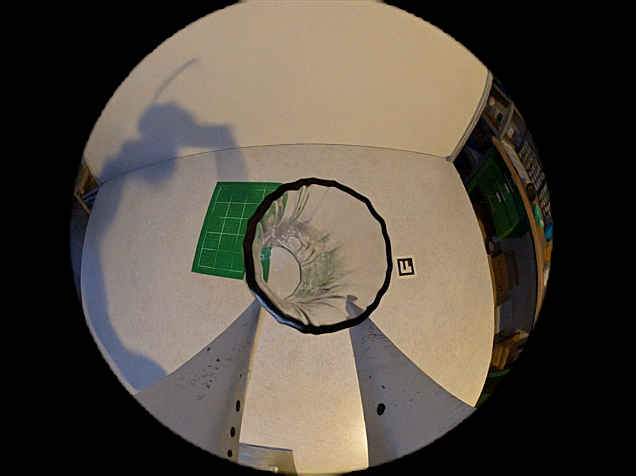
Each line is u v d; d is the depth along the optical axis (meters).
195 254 0.518
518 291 0.874
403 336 0.442
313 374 0.405
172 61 0.291
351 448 0.284
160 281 0.480
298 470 0.209
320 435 0.319
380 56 0.372
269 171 0.644
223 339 0.068
